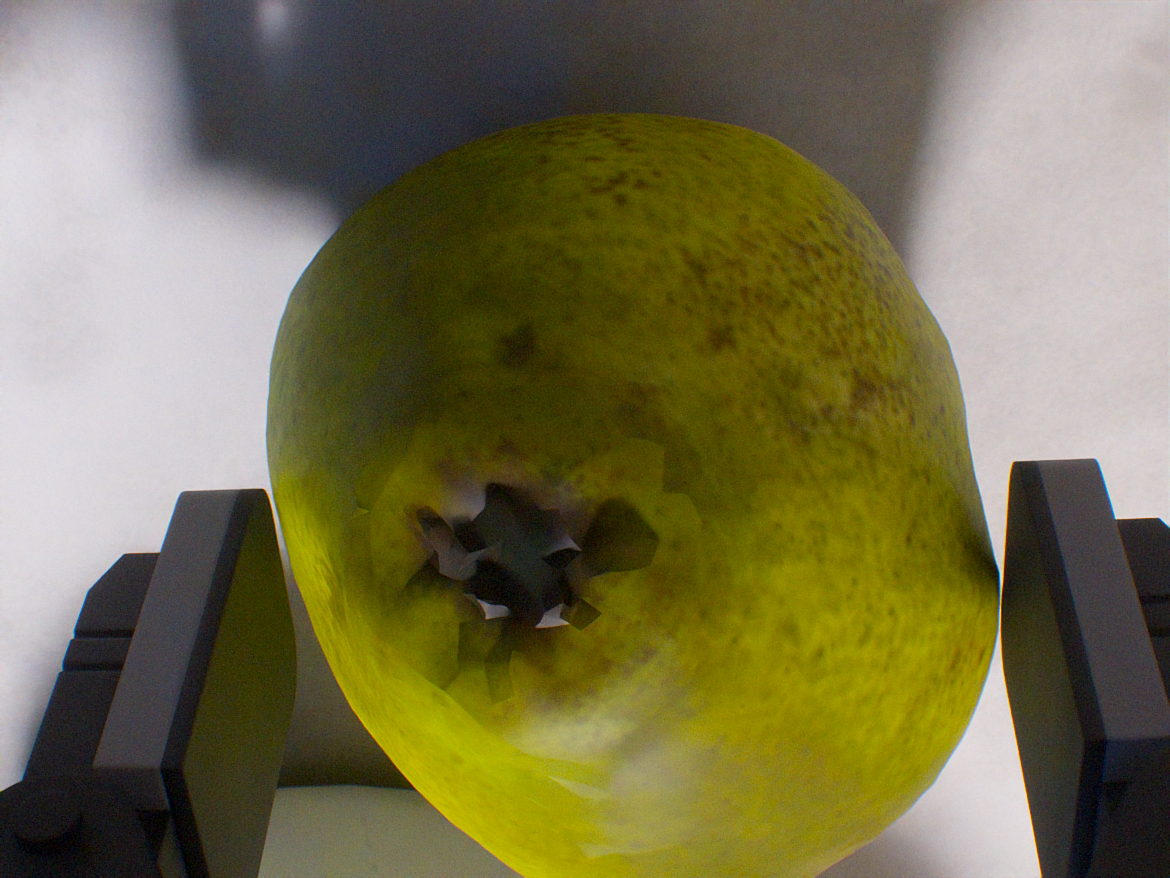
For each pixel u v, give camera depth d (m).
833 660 0.151
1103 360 0.238
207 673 0.149
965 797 0.285
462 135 0.198
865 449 0.155
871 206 0.215
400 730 0.156
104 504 0.215
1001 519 0.250
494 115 0.197
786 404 0.152
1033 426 0.242
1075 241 0.225
